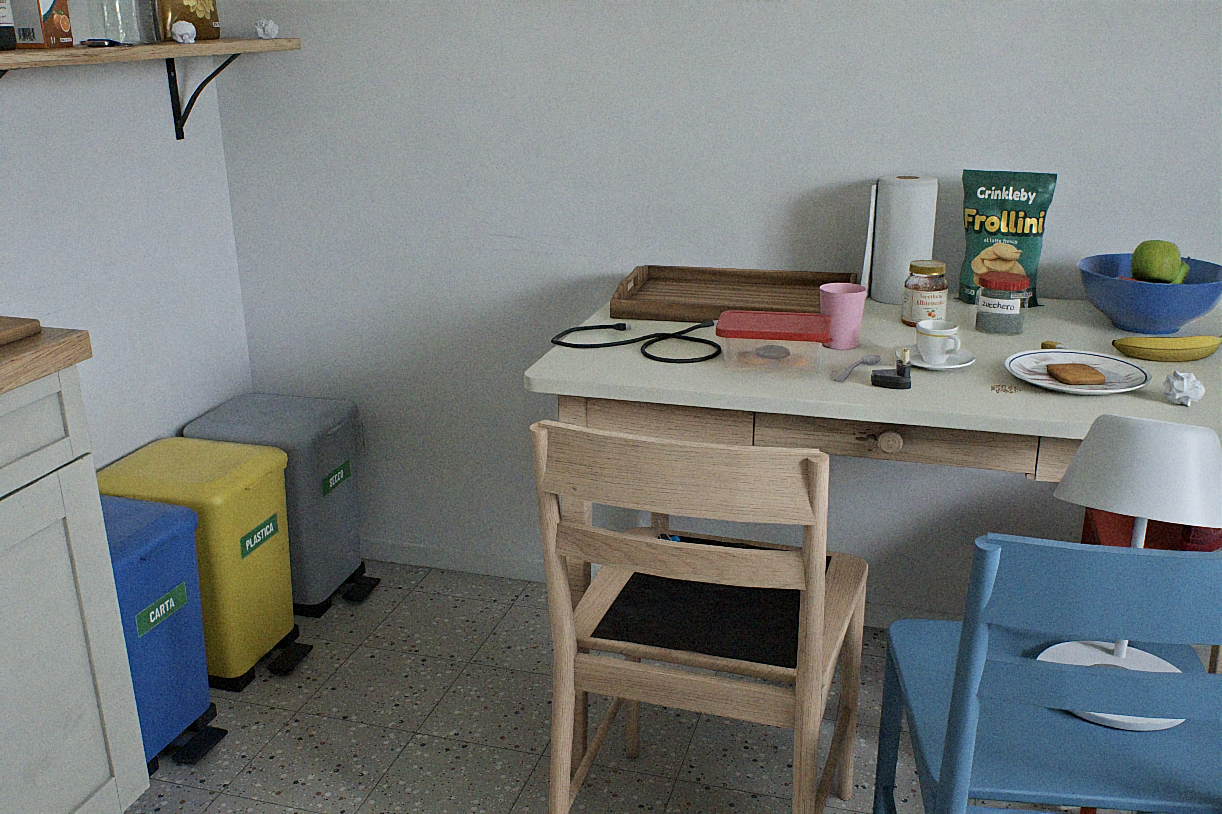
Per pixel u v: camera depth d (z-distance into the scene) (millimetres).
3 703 1537
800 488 1311
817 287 2199
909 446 1632
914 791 1951
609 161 2307
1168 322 1854
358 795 1957
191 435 2426
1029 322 1972
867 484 2372
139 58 1919
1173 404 1565
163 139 2355
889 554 2409
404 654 2383
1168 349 1732
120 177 2243
